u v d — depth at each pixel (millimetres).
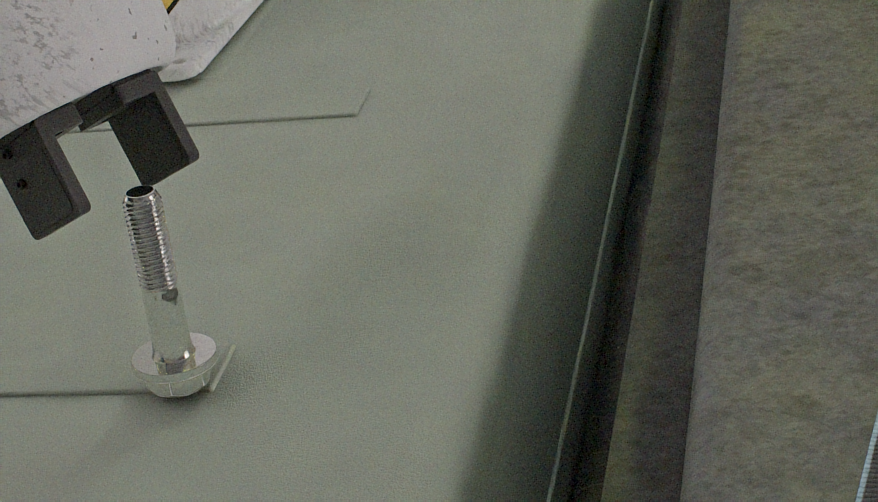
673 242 703
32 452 479
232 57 724
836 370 451
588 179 689
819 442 424
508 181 594
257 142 645
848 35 644
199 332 526
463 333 510
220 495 451
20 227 607
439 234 563
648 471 570
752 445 427
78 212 460
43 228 469
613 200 750
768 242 515
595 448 590
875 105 588
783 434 429
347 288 539
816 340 465
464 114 644
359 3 762
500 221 570
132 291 555
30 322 545
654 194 742
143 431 482
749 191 545
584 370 659
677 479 564
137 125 497
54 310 550
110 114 488
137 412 491
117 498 455
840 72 615
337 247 564
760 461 421
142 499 453
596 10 749
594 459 584
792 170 553
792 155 563
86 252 583
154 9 482
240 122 663
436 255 551
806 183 544
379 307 526
